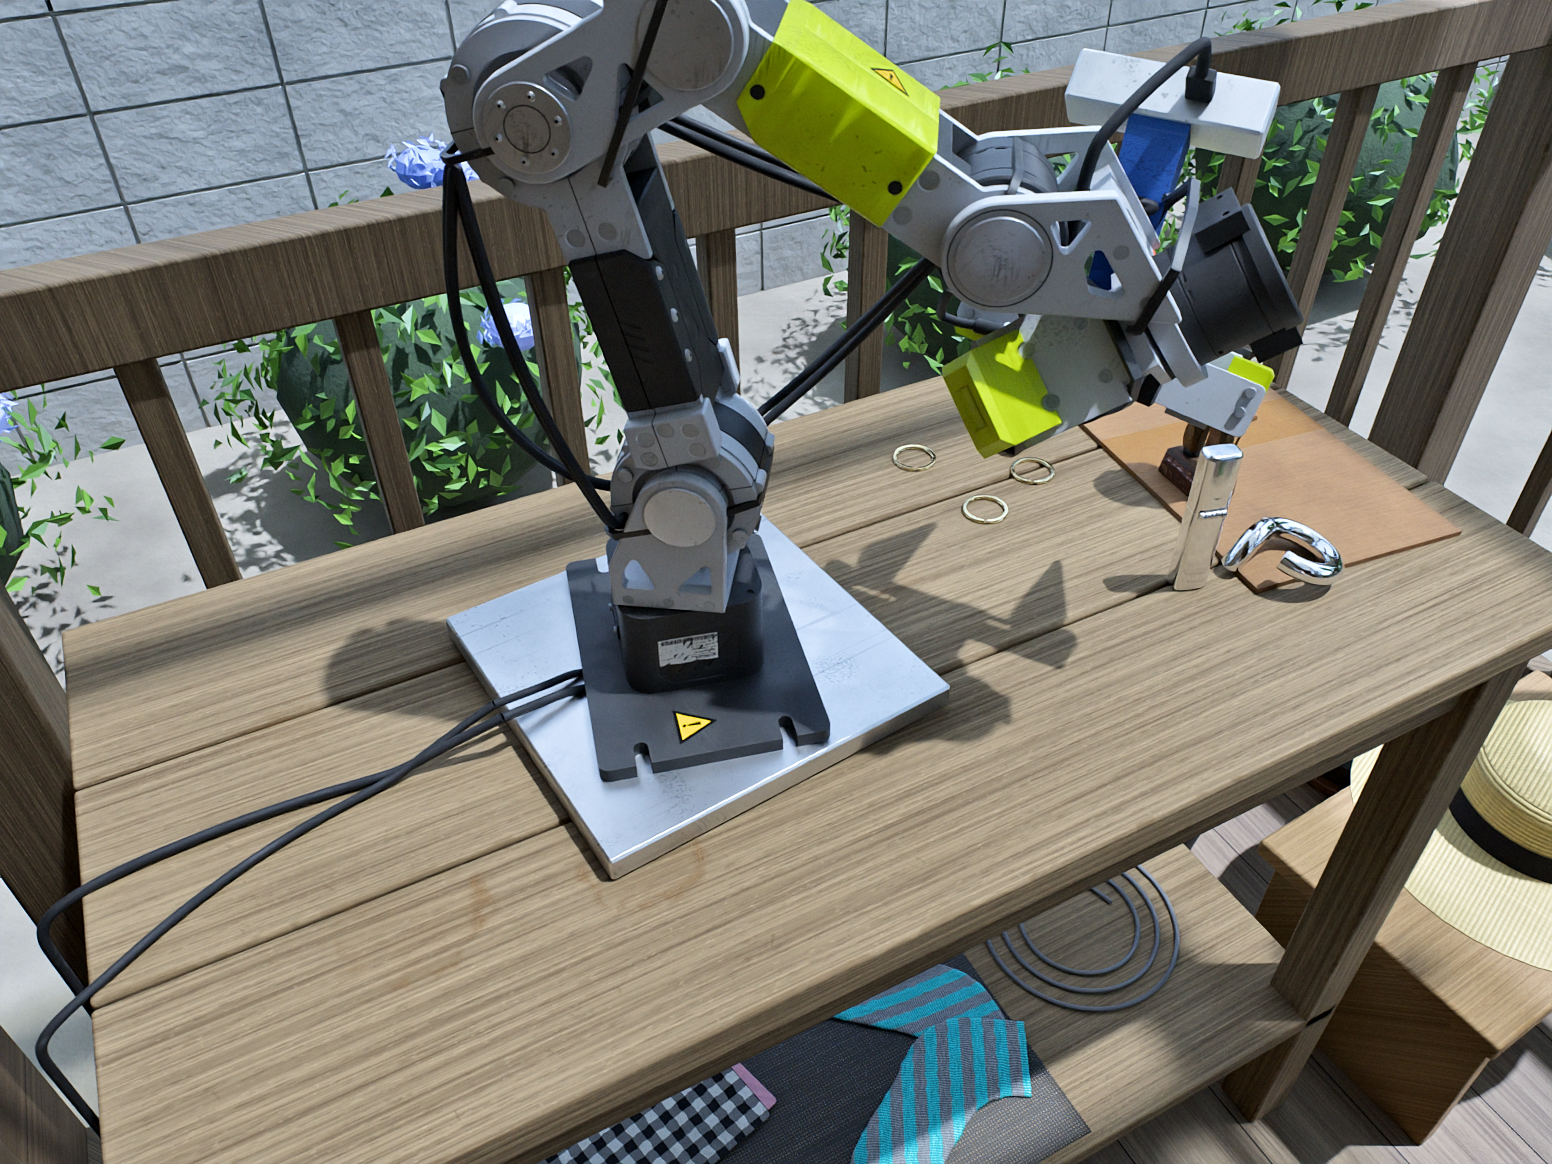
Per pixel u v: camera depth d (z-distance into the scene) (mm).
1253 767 654
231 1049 535
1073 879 623
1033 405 522
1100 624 745
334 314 768
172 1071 527
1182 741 670
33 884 888
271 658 730
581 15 472
